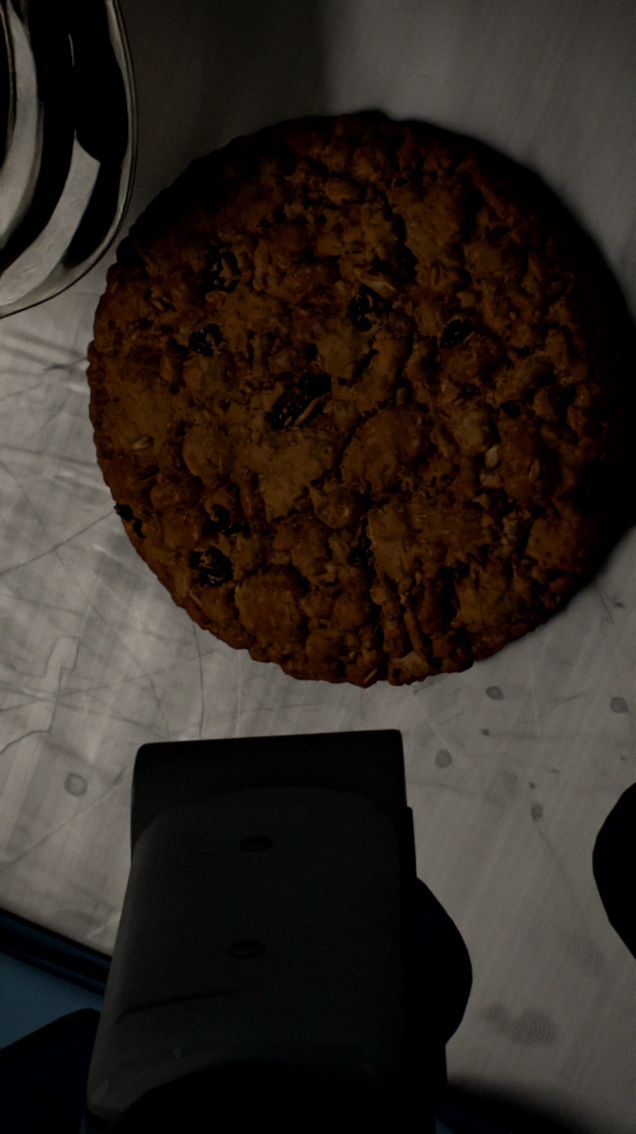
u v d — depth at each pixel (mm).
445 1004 250
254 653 401
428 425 374
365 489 379
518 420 371
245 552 389
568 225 377
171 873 181
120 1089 157
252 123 388
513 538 377
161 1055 157
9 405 413
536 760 400
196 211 382
